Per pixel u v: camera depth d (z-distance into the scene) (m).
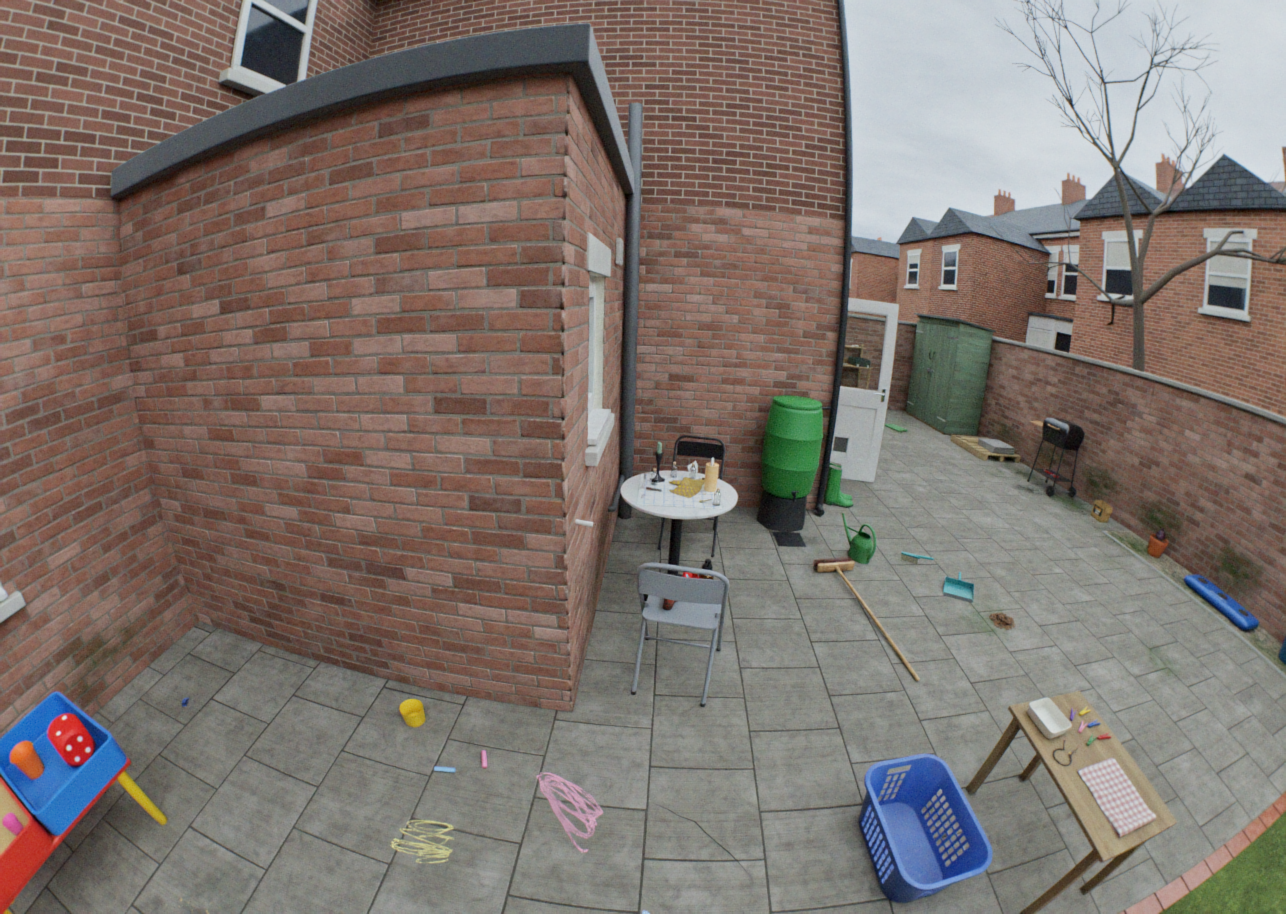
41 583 1.253
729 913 1.178
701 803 1.654
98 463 1.653
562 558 1.866
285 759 1.622
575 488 1.985
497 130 1.379
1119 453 3.895
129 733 1.428
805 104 3.241
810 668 2.414
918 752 1.757
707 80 3.269
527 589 1.931
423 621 2.059
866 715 2.037
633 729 2.057
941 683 2.164
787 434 3.718
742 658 2.529
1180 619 2.124
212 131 1.337
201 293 1.653
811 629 2.742
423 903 1.155
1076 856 0.988
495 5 3.130
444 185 1.457
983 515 4.213
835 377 3.928
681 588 2.016
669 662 2.513
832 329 3.864
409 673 2.193
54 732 0.827
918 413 8.184
